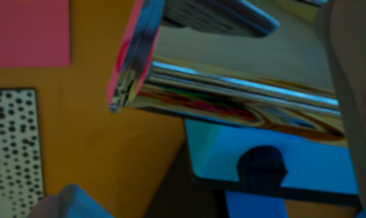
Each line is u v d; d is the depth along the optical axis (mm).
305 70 82
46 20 210
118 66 85
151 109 86
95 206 74
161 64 77
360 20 50
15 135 244
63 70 228
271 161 171
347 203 197
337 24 53
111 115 247
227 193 230
